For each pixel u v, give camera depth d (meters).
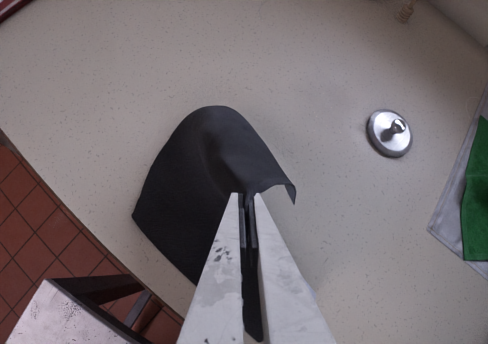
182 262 0.299
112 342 0.293
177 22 0.396
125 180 0.321
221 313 0.066
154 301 1.089
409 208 0.346
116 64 0.365
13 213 1.121
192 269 0.298
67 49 0.366
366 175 0.353
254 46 0.395
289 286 0.074
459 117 0.401
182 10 0.404
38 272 1.062
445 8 0.467
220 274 0.078
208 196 0.318
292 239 0.320
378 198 0.345
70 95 0.345
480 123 0.399
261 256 0.085
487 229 0.345
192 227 0.311
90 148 0.327
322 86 0.386
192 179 0.323
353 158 0.358
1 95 0.335
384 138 0.363
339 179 0.347
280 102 0.371
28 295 1.028
